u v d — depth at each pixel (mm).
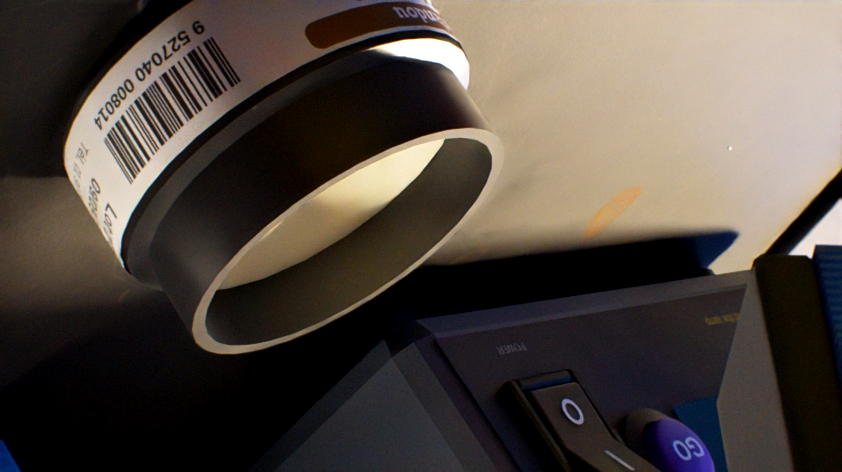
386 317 365
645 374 383
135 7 245
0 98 245
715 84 365
